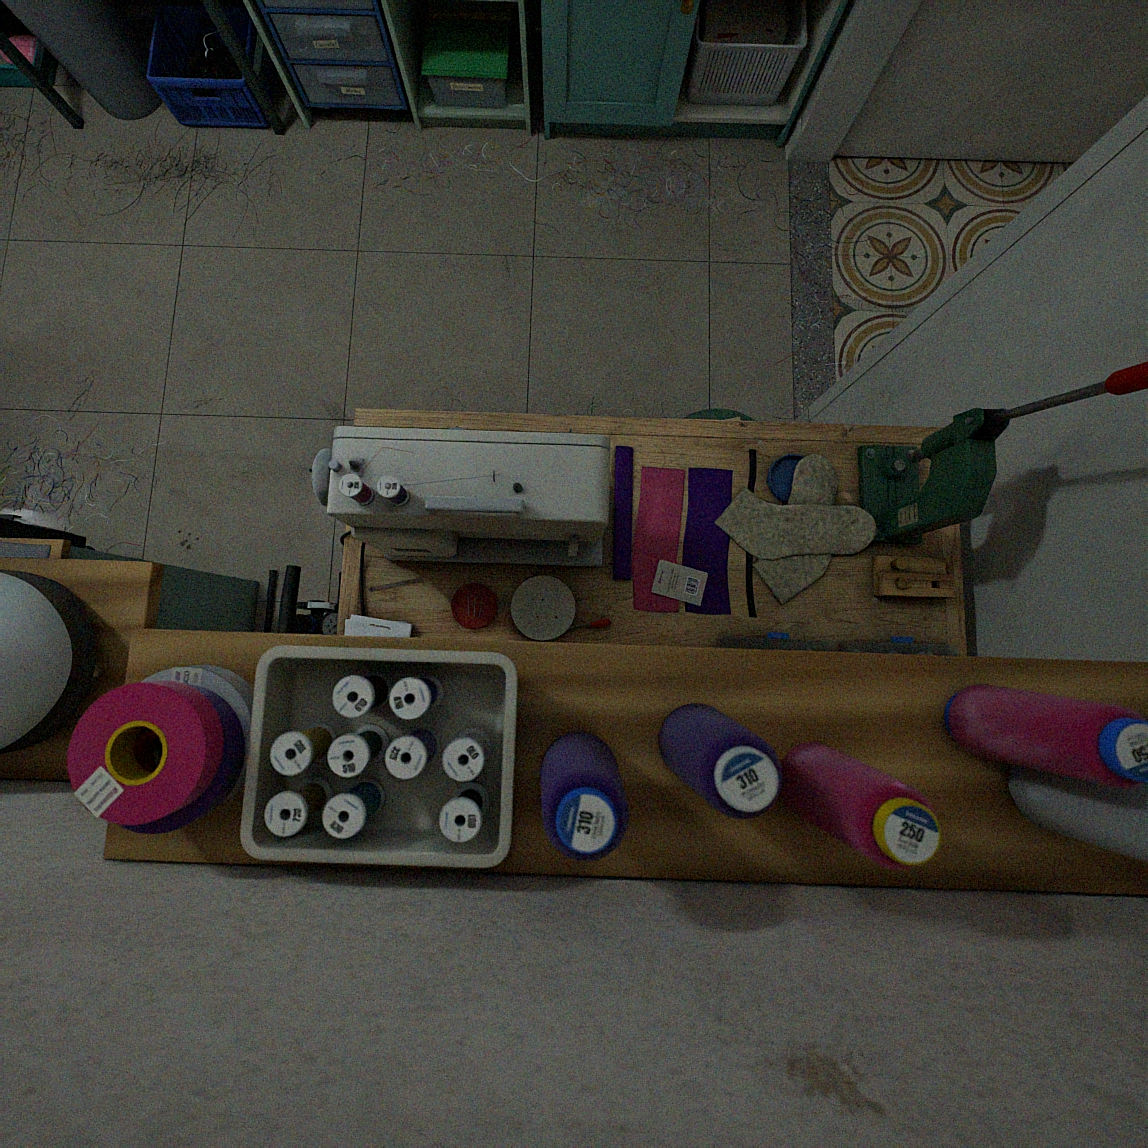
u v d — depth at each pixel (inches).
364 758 14.20
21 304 72.64
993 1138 7.77
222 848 15.72
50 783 23.37
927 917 14.16
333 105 72.81
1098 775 11.84
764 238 73.89
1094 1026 10.20
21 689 20.47
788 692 16.27
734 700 16.24
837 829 12.60
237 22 72.14
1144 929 13.91
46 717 21.90
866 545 37.65
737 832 15.78
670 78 66.12
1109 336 29.98
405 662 15.41
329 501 27.38
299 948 11.85
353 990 10.52
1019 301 36.03
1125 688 16.29
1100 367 30.42
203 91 72.68
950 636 37.60
